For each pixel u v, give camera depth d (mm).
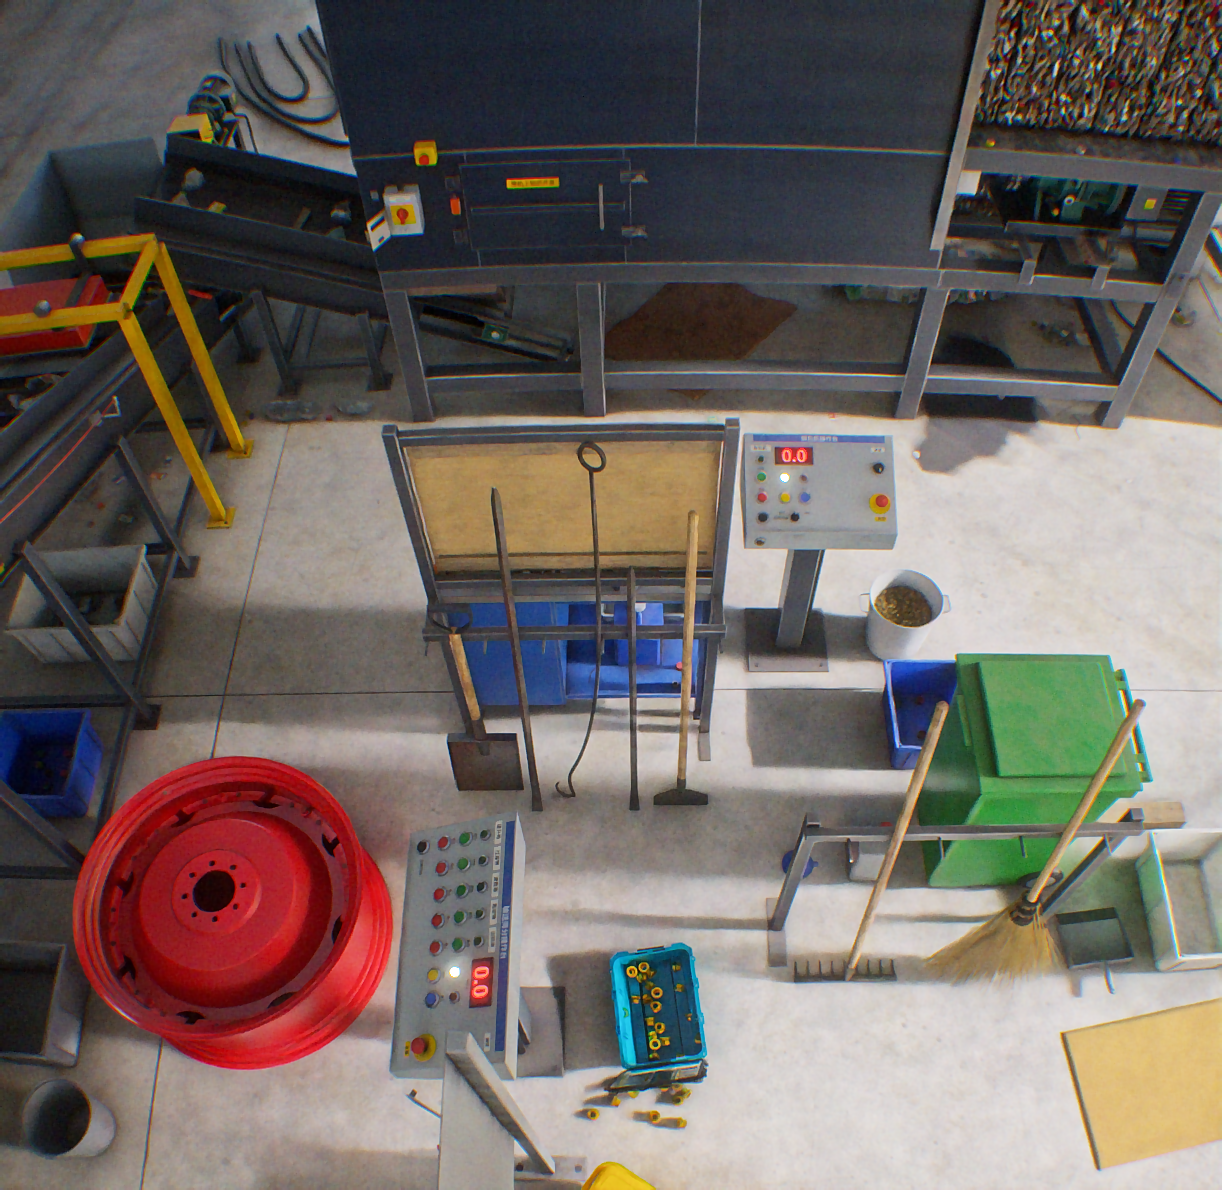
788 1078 3490
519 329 4845
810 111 3536
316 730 4169
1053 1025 3544
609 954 3713
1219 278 5539
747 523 3420
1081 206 4085
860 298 5382
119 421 3936
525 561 3258
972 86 3361
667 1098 3468
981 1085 3455
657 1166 3361
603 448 2825
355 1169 3365
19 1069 3517
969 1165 3328
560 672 3861
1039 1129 3374
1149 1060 3463
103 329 4491
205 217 4331
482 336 4866
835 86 3441
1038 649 4290
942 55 3308
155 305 4366
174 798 3609
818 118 3560
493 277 4228
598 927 3762
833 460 3426
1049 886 3792
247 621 4435
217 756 4122
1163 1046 3484
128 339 3737
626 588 3423
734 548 4561
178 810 3673
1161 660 4257
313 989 3213
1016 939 3373
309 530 4668
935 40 3260
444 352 5219
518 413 4986
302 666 4316
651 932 3749
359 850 3436
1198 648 4285
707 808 3975
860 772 4034
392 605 4453
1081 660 3188
